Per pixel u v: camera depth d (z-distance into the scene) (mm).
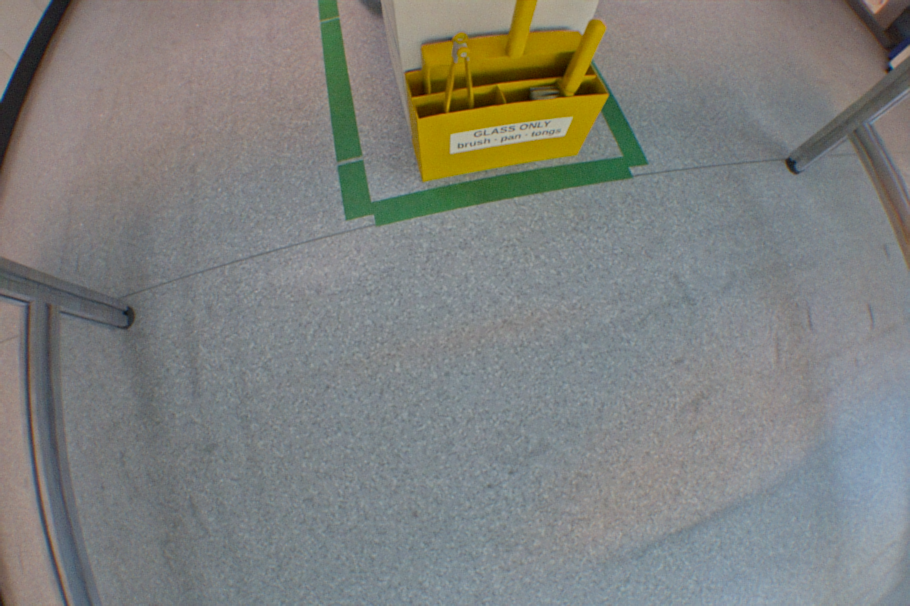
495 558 511
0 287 317
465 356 581
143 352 585
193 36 773
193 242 631
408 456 548
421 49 453
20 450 535
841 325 581
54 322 407
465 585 501
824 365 564
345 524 525
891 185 424
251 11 784
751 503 513
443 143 550
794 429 539
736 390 560
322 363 580
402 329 591
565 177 648
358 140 670
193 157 675
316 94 701
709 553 497
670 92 703
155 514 520
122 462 540
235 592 493
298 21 763
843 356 566
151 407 563
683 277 606
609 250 618
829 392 551
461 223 630
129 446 547
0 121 690
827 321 583
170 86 730
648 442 546
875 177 453
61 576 294
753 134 683
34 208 669
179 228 639
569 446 548
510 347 583
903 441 514
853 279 603
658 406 558
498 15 440
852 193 655
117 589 481
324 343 587
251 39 754
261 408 565
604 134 672
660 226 628
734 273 607
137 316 601
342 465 545
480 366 577
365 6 768
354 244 624
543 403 564
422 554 514
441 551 515
